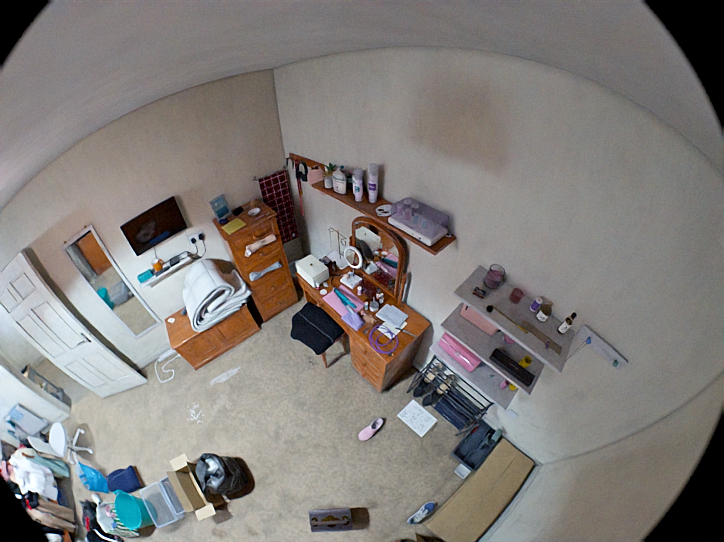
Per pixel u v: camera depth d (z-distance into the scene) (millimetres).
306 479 1500
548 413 1072
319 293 1942
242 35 387
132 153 1257
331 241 2341
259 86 1642
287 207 2510
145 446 1492
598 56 157
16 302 685
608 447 625
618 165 412
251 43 504
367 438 1723
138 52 215
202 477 1175
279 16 304
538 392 1107
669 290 337
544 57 362
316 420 1888
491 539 834
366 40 681
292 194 2519
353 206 1442
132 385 1924
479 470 1353
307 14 319
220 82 1415
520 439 1380
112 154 1134
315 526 1080
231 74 1318
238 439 1724
